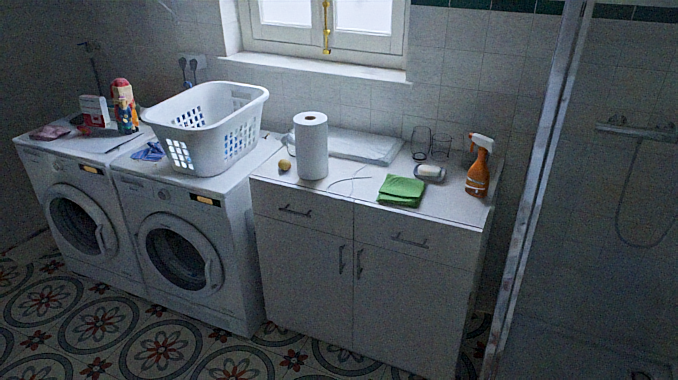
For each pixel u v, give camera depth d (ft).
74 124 7.660
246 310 6.971
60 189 7.123
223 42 7.313
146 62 8.193
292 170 6.092
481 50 5.782
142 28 7.852
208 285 6.441
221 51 7.413
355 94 6.803
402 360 6.488
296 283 6.620
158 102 8.554
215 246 6.434
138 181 6.493
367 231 5.597
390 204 5.393
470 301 5.863
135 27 7.905
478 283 7.054
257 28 7.475
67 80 9.308
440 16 5.785
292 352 7.139
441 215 5.197
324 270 6.246
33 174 7.485
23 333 7.499
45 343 7.325
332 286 6.337
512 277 4.078
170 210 6.456
